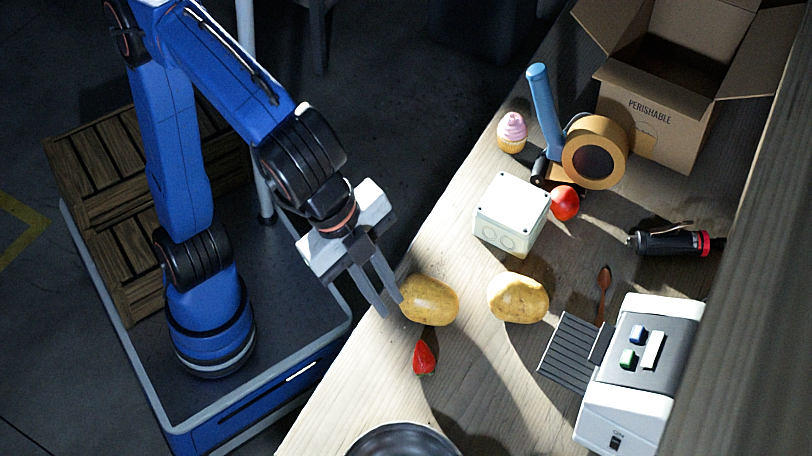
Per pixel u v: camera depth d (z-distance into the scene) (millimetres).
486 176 1522
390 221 1060
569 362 1208
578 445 1187
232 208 2273
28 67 3079
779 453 229
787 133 852
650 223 1454
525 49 3178
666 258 1405
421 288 1270
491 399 1232
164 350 1984
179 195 1547
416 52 3159
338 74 3072
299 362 1991
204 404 1894
